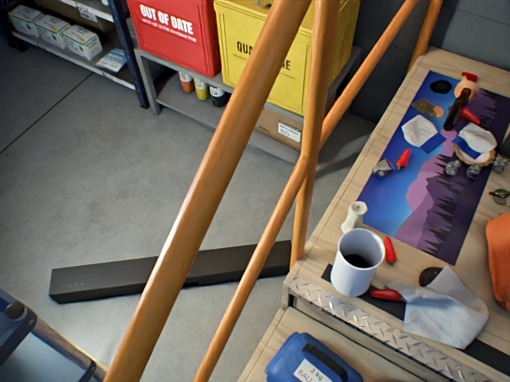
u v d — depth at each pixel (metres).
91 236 1.888
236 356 1.611
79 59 2.294
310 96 0.756
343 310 1.176
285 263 1.710
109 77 2.246
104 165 2.093
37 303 1.730
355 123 2.216
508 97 1.595
